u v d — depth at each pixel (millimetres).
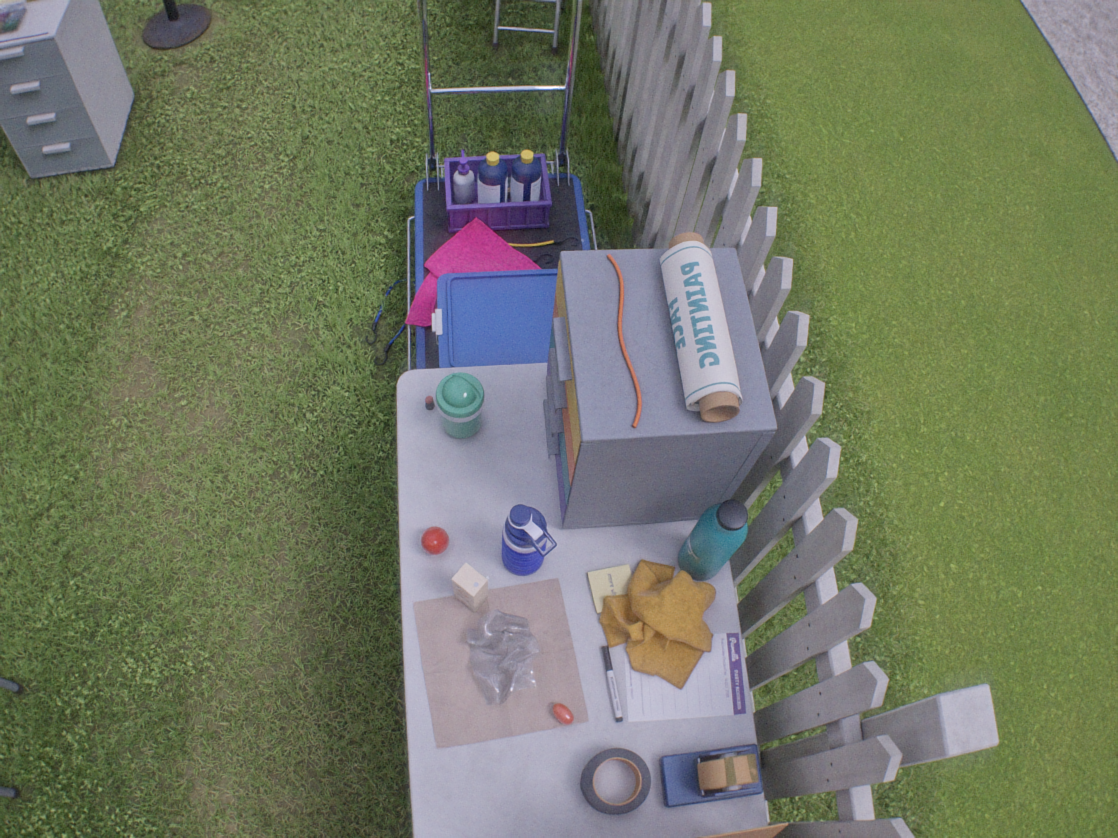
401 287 2638
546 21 3242
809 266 2782
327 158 2839
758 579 2287
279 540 2253
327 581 2215
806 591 1444
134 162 2817
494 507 1581
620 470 1328
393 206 2757
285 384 2464
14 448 2306
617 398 1245
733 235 1695
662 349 1287
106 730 1979
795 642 1451
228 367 2476
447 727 1397
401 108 2958
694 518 1575
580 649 1474
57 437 2316
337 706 2070
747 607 1725
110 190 2742
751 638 2210
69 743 1950
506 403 1678
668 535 1579
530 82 3083
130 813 1866
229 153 2835
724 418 1233
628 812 1308
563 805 1351
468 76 3071
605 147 2908
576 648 1474
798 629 1436
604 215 2758
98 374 2430
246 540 2247
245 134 2896
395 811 1965
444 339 2126
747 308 1332
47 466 2284
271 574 2211
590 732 1410
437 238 2497
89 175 2772
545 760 1384
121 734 1971
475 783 1359
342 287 2611
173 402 2413
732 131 1639
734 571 1809
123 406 2395
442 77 3066
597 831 1334
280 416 2401
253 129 2908
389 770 2004
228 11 3200
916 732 1108
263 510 2289
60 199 2731
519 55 3130
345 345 2529
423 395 1673
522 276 2224
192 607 2141
